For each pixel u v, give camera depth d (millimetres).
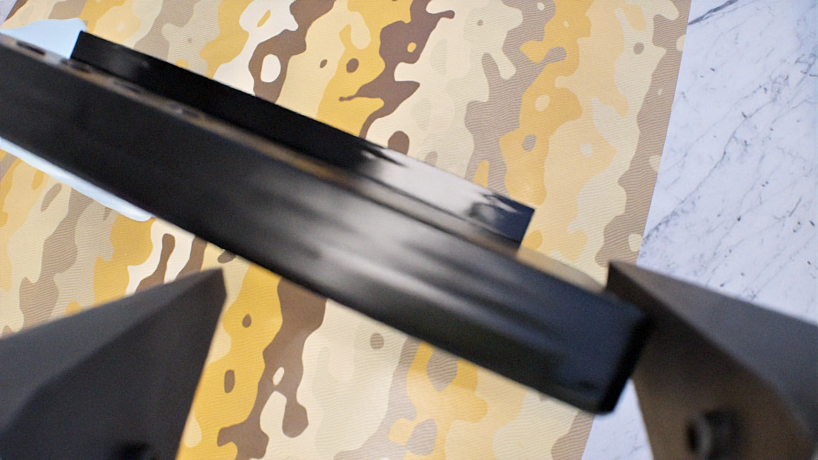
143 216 326
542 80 342
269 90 357
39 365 56
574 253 314
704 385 60
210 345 96
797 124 321
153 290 88
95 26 389
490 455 290
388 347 308
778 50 335
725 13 345
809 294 294
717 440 54
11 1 410
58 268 341
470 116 341
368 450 297
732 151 321
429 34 358
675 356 69
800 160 315
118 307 78
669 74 336
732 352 55
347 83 354
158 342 77
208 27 377
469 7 360
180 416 82
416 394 301
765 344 56
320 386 308
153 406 74
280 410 307
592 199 321
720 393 56
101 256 338
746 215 310
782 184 312
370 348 309
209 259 331
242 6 378
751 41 338
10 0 410
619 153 326
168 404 79
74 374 57
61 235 345
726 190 315
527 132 335
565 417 289
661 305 74
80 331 68
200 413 310
